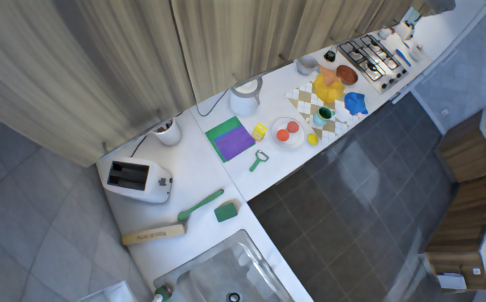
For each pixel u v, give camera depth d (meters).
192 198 0.890
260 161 0.978
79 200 0.621
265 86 1.148
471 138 1.486
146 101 0.403
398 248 1.676
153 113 0.450
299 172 1.921
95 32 0.214
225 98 1.097
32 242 0.304
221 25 0.348
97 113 0.336
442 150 1.944
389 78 1.286
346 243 1.690
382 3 0.565
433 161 2.100
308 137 1.010
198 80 0.451
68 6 0.156
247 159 0.977
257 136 0.976
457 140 1.685
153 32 0.278
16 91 0.176
